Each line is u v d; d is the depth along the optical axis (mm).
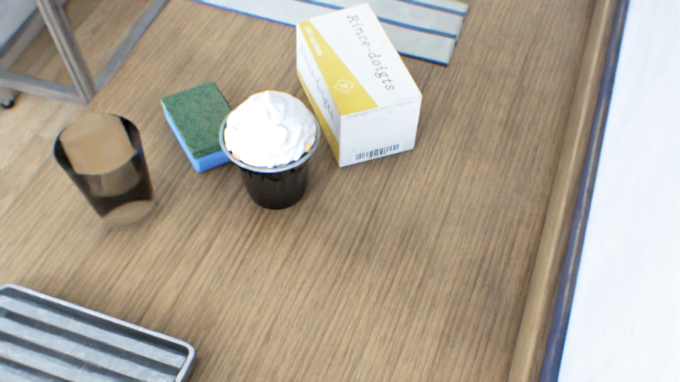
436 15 768
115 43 2103
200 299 562
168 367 525
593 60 637
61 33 1570
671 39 417
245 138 534
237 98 691
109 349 531
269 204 603
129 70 708
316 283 574
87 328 521
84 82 1710
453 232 608
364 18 649
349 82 601
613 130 515
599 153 537
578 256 482
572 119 650
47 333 537
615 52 603
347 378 528
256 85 702
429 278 580
